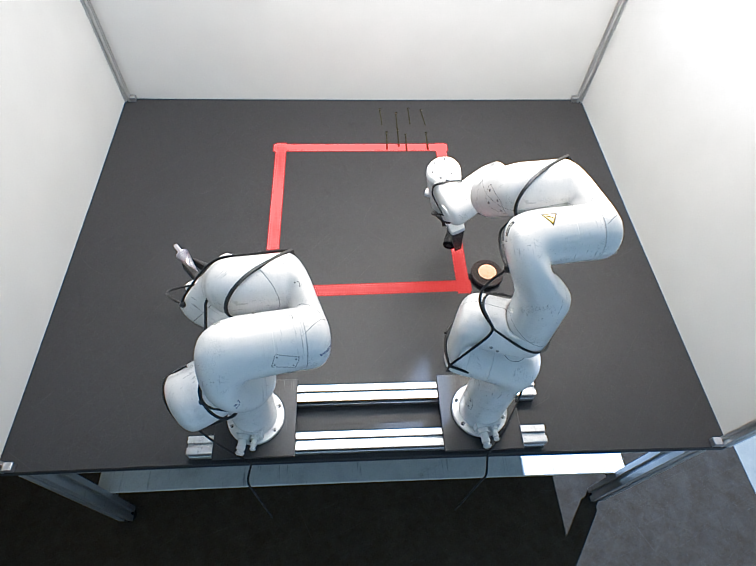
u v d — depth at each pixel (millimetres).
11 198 1195
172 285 1408
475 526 1749
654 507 1805
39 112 1312
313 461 1172
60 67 1415
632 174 1587
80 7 1533
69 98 1457
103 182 1608
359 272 1453
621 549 1728
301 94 1849
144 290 1396
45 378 1249
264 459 1160
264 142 1735
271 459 1161
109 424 1192
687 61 1334
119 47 1676
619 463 1649
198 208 1564
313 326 661
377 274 1452
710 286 1261
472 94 1882
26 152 1255
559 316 775
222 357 620
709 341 1268
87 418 1199
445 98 1890
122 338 1314
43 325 1310
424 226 1555
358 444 1146
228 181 1630
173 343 1311
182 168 1654
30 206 1266
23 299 1231
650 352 1345
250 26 1635
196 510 1747
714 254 1246
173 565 1656
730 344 1201
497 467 1628
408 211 1587
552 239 722
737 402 1184
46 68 1349
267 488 1793
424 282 1442
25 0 1269
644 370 1316
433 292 1424
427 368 1297
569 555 1712
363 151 1728
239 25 1631
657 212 1465
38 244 1295
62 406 1212
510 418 1166
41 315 1302
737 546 1748
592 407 1256
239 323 642
